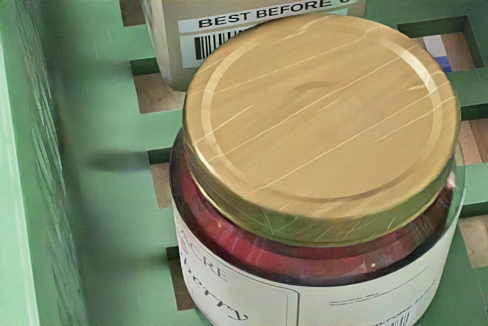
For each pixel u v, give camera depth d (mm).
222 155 359
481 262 484
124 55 516
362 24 379
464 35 533
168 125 500
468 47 531
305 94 368
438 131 361
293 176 356
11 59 339
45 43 511
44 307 302
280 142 361
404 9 525
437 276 421
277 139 362
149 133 498
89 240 477
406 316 424
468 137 761
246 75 372
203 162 358
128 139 497
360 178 355
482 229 491
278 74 372
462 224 492
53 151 441
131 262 472
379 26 378
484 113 511
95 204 484
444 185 373
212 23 464
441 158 357
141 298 465
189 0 449
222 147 361
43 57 484
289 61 374
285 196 352
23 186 310
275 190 354
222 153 360
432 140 360
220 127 364
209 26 465
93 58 515
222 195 358
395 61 374
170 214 482
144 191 486
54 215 391
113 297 466
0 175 310
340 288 378
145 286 468
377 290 387
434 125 363
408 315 425
